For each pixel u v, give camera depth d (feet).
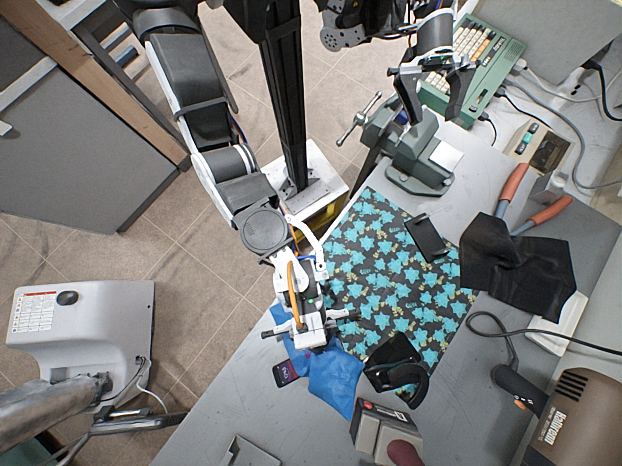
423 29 1.134
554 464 0.864
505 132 2.219
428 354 1.434
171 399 3.872
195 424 1.346
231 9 0.926
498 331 1.468
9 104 2.282
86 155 3.104
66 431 3.763
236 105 4.859
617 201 1.863
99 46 2.591
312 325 0.787
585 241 1.596
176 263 4.346
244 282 4.284
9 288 4.225
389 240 1.581
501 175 1.694
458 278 1.533
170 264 4.341
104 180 3.504
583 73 2.372
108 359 3.395
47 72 2.342
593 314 1.437
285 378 1.339
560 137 2.026
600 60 2.409
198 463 1.307
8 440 2.189
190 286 4.260
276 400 1.376
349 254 1.558
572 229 1.613
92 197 3.511
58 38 2.265
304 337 0.765
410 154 1.403
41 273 4.286
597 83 2.348
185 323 4.125
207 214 4.551
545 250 1.576
